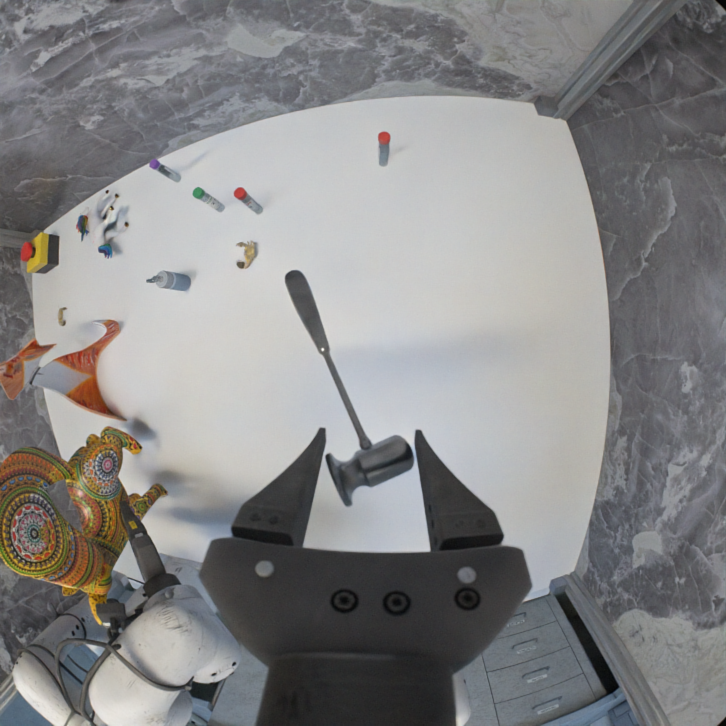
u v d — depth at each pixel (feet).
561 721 1.318
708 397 0.582
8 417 1.130
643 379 0.963
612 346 1.177
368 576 0.254
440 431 1.314
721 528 0.410
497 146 1.102
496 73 0.860
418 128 1.120
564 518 1.342
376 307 1.257
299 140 1.164
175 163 1.210
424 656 0.170
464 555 0.270
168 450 1.438
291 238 1.238
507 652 2.954
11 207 0.859
